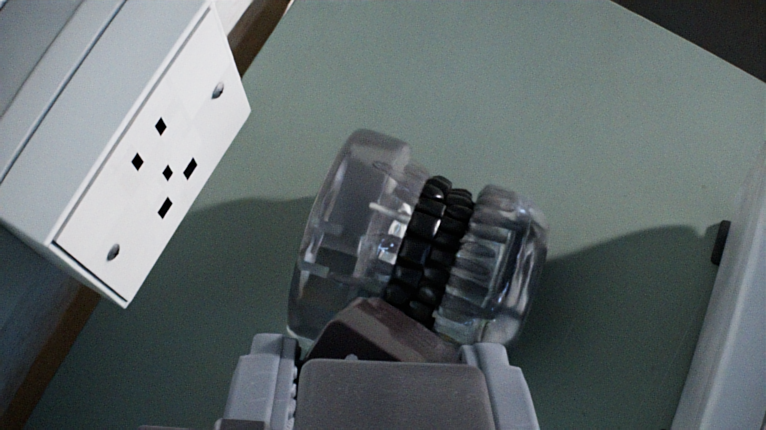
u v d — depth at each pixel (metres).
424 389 0.157
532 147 0.431
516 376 0.217
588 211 0.421
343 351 0.222
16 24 0.276
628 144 0.430
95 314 0.413
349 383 0.158
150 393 0.402
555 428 0.394
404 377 0.161
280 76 0.443
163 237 0.332
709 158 0.427
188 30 0.270
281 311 0.411
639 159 0.428
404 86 0.440
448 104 0.437
